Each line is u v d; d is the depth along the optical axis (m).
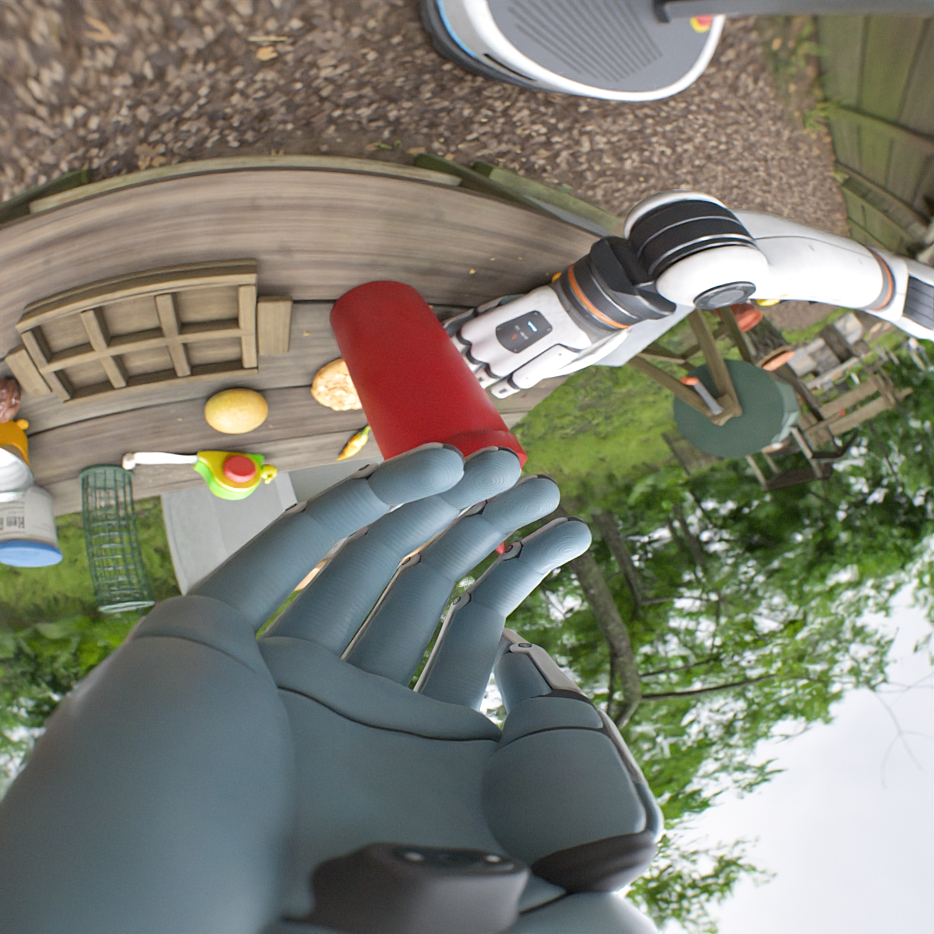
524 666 0.079
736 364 1.039
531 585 0.099
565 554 0.092
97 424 0.223
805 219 0.714
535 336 0.227
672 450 5.044
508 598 0.097
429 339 0.202
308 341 0.259
